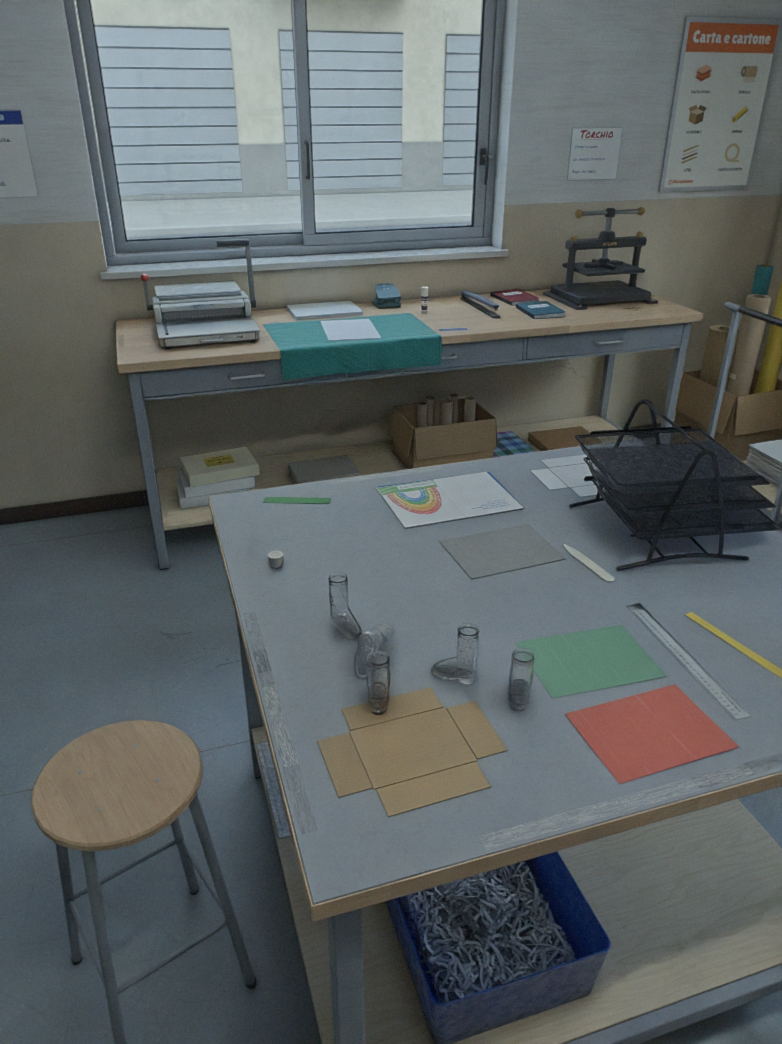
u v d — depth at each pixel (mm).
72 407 3466
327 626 1433
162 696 2586
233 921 1643
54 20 2825
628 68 3537
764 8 3603
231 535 1726
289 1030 1667
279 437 3836
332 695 1269
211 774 2291
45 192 3061
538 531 1746
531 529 1748
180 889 1960
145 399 2921
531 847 1022
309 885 965
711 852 1827
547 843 1029
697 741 1180
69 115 2970
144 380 2888
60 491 3623
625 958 1603
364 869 985
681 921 1675
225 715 2508
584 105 3552
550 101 3498
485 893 1587
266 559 1638
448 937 1565
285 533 1734
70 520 3644
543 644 1386
